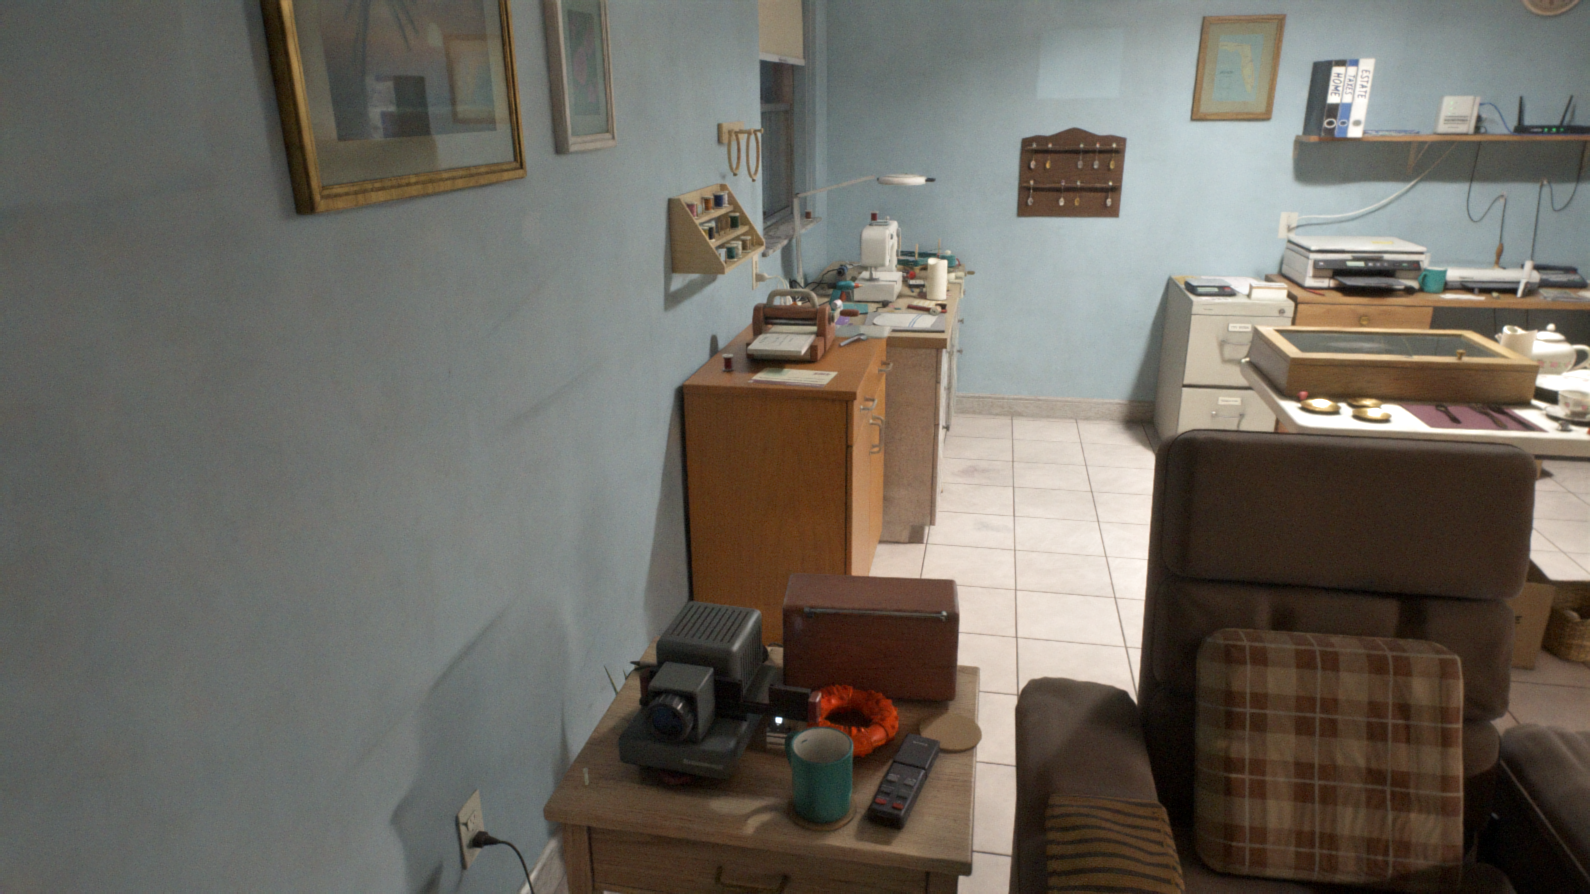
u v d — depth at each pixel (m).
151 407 1.004
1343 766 1.359
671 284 2.600
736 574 2.845
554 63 1.828
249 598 1.155
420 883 1.557
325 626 1.293
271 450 1.177
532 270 1.814
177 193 1.021
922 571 3.396
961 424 4.913
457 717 1.640
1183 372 4.204
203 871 1.109
